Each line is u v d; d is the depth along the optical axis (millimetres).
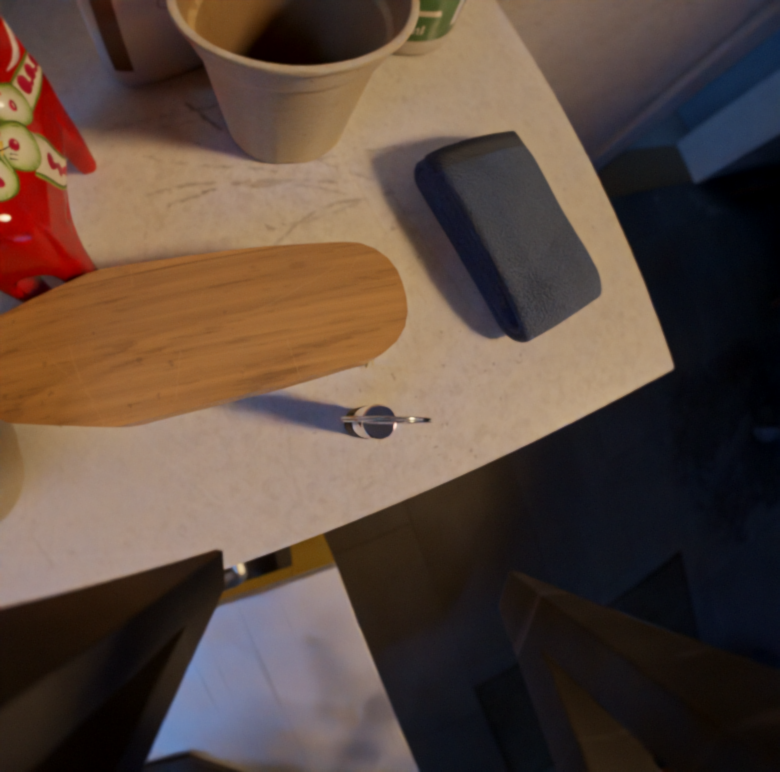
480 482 1089
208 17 151
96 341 142
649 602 1146
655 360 240
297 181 209
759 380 1359
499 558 1075
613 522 1154
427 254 217
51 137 132
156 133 198
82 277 143
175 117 201
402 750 361
